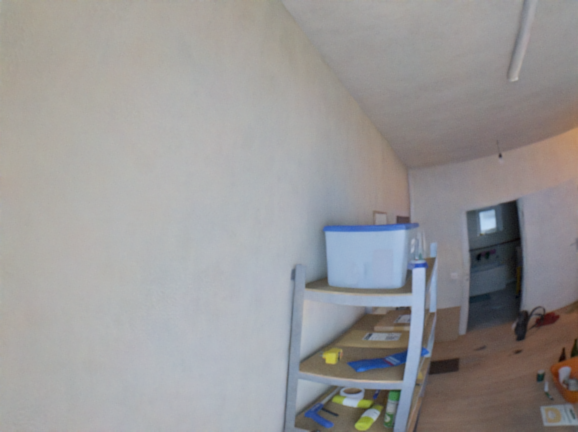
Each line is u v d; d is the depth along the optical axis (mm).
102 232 265
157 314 245
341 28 1218
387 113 1911
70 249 195
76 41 346
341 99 1502
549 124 2345
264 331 421
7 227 113
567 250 1552
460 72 1463
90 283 184
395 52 1335
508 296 2254
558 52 1296
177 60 552
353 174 1379
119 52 423
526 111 1970
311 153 1007
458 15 1114
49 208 203
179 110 518
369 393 313
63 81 307
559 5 1016
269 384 268
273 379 295
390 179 2243
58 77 301
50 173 233
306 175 922
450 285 2203
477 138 2468
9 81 218
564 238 1711
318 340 566
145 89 456
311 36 1271
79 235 225
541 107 1928
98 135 337
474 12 1094
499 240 3965
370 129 1955
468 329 1606
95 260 222
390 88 1617
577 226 1680
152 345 175
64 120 290
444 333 1598
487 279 3093
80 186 271
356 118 1684
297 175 867
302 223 796
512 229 3979
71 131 295
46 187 216
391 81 1552
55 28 313
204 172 522
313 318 616
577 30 1138
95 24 387
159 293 283
